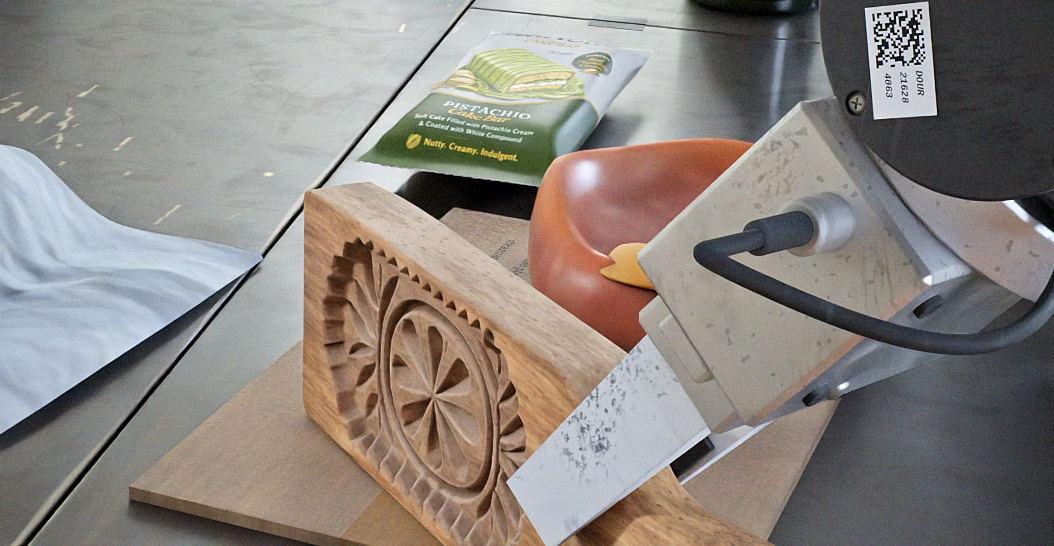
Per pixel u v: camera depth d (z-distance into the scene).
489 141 0.781
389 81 0.912
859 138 0.384
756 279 0.340
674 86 0.926
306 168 0.805
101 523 0.548
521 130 0.786
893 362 0.427
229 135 0.837
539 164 0.770
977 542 0.560
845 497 0.580
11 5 0.995
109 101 0.869
